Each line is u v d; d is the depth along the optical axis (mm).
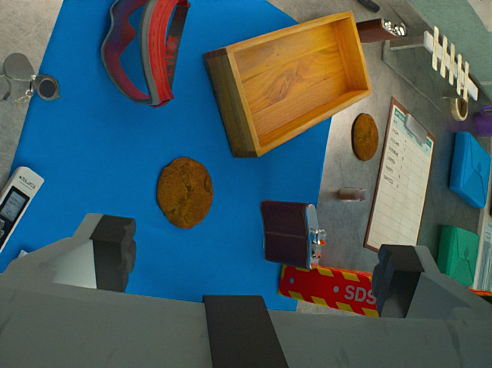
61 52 506
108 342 85
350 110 883
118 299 97
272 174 745
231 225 690
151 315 93
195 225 648
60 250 123
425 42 897
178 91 619
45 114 498
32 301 91
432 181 1136
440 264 1162
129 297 98
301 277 732
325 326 95
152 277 604
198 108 643
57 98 500
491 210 1518
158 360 83
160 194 600
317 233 660
